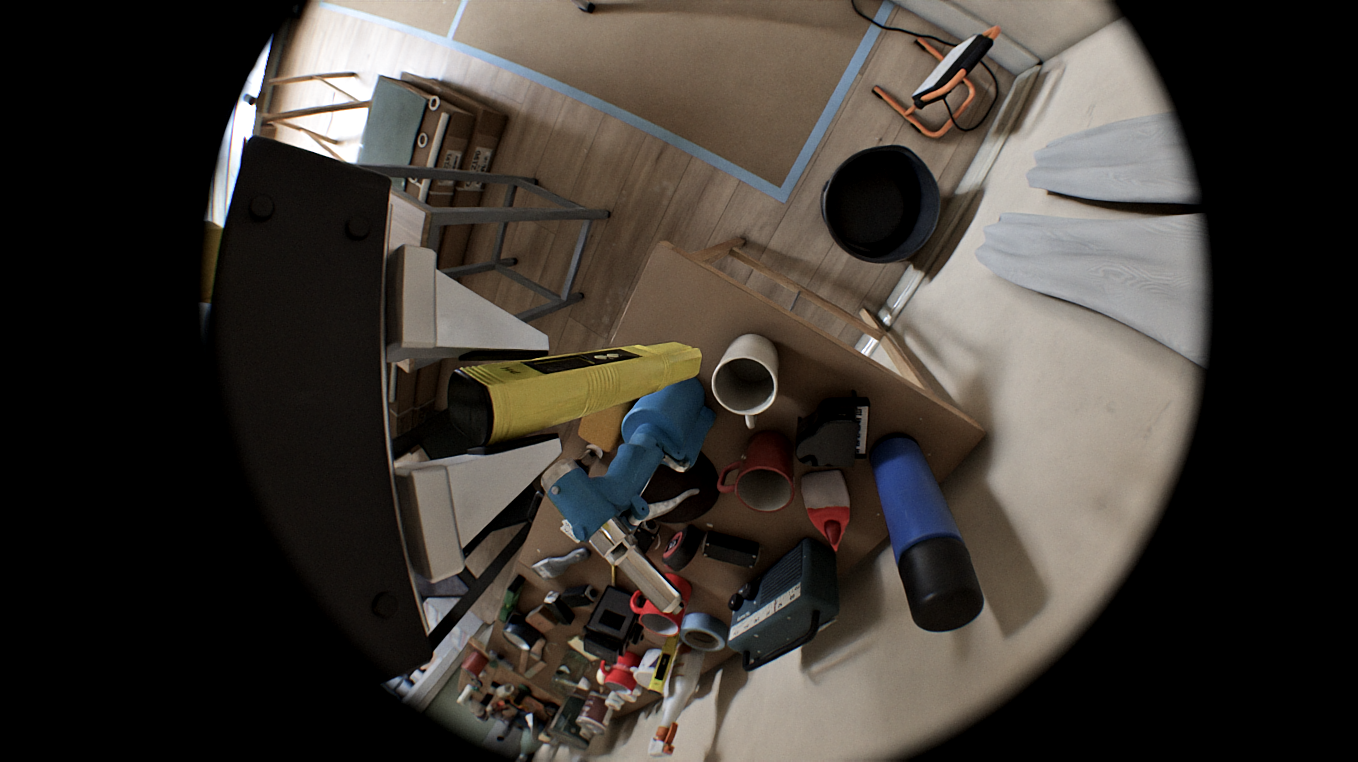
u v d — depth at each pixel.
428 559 0.073
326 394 0.063
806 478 0.524
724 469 0.528
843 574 0.599
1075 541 0.259
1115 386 0.308
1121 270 0.292
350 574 0.054
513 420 0.116
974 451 0.490
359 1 1.394
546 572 0.730
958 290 0.793
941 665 0.301
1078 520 0.271
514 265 1.473
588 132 1.274
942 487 0.511
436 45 1.340
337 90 1.245
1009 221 0.620
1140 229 0.289
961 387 0.607
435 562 0.074
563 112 1.279
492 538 1.991
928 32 0.950
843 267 1.180
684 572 0.647
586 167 1.306
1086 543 0.246
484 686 1.236
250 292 0.052
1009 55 0.847
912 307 0.993
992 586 0.320
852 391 0.487
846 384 0.493
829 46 1.033
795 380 0.508
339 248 0.072
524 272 1.469
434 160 1.153
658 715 0.786
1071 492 0.299
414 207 0.600
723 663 0.734
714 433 0.557
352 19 1.430
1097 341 0.362
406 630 0.058
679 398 0.472
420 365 0.732
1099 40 0.533
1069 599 0.224
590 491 0.308
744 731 0.482
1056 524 0.294
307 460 0.055
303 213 0.065
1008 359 0.523
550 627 0.787
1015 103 0.863
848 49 1.022
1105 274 0.320
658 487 0.544
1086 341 0.381
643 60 1.172
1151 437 0.235
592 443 0.564
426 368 1.621
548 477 0.308
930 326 0.839
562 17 1.195
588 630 0.595
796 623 0.457
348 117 1.560
